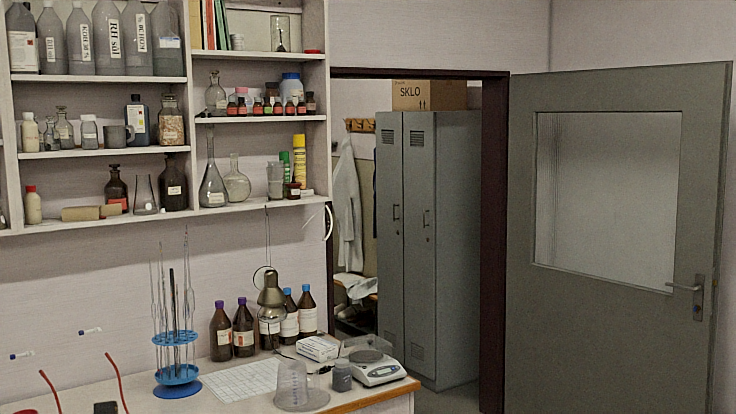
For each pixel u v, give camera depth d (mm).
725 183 2775
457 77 3470
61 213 2438
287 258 2993
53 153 2218
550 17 3797
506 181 3724
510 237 3689
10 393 2407
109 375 2599
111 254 2554
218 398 2387
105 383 2535
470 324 4405
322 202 3066
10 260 2360
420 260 4277
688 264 2893
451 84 4218
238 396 2398
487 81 3733
